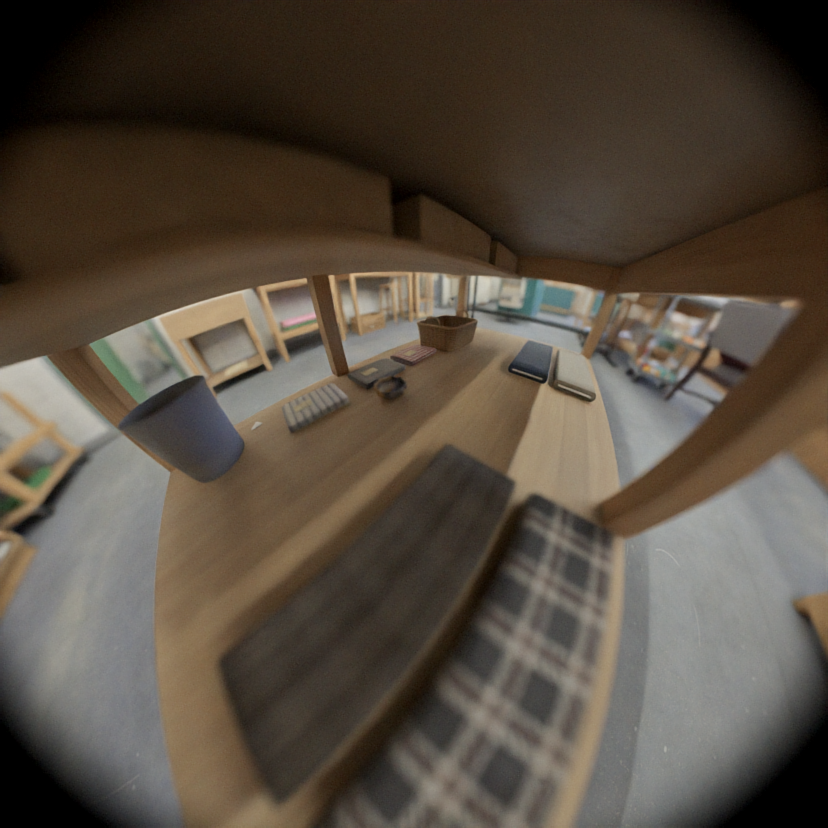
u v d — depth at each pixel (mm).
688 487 124
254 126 79
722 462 87
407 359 876
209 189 85
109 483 415
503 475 339
